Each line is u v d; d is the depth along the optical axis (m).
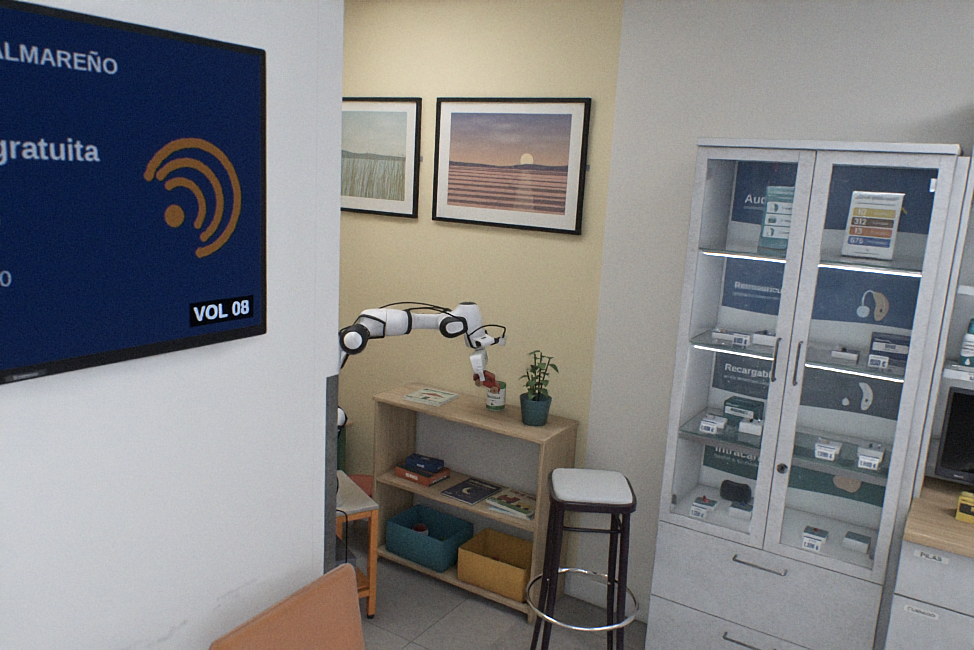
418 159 3.541
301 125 1.715
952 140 2.451
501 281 3.411
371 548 3.111
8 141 1.134
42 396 1.321
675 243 2.972
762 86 2.728
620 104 3.011
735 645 2.622
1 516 1.293
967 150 2.433
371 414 3.932
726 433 2.662
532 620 3.205
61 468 1.369
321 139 1.772
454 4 3.343
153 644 1.592
